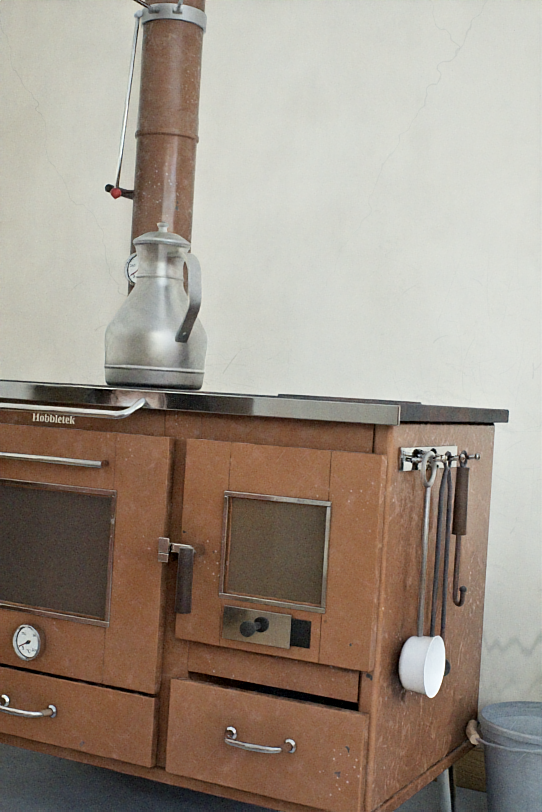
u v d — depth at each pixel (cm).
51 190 287.7
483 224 237.0
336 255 251.9
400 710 178.0
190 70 234.1
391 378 245.5
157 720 184.7
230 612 176.8
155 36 233.0
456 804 224.5
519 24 234.4
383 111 247.5
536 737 188.2
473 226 237.9
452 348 239.5
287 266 257.3
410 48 245.0
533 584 230.9
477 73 238.2
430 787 233.6
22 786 220.3
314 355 253.9
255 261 261.0
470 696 209.7
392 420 164.7
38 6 290.6
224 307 264.5
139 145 235.1
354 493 168.4
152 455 184.5
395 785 177.9
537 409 231.2
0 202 295.0
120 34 279.1
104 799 216.0
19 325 291.4
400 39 246.1
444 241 240.7
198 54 235.9
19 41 293.2
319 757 170.2
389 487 168.9
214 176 266.3
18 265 292.0
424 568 173.7
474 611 208.9
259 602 174.9
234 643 177.0
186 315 200.7
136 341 203.2
